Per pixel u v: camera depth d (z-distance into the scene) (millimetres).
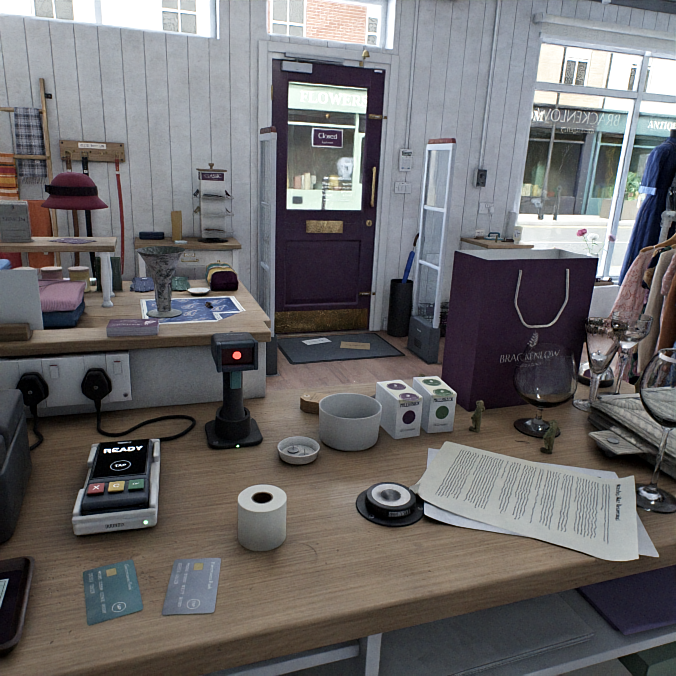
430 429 1009
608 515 787
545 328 1113
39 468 844
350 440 924
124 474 758
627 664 995
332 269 4598
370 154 4411
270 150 3346
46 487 797
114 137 3826
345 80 4188
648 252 2811
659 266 2696
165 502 776
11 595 595
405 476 868
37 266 3734
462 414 1095
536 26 4527
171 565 657
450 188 3765
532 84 4701
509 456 941
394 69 4258
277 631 577
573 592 928
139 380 1041
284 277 4489
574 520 774
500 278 1042
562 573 689
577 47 4747
